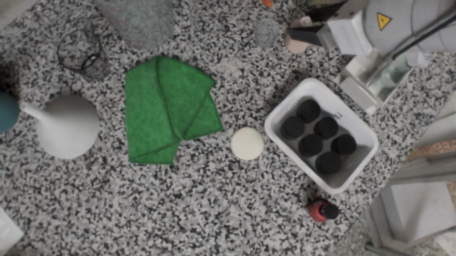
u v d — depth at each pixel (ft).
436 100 1.651
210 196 1.476
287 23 1.708
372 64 1.577
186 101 1.530
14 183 1.437
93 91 1.565
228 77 1.616
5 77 1.559
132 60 1.613
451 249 4.310
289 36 1.562
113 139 1.514
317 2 1.723
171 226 1.434
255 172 1.512
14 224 1.387
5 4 1.348
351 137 1.467
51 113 1.297
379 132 1.590
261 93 1.605
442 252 4.294
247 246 1.430
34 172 1.455
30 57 1.591
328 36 1.208
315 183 1.513
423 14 0.847
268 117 1.425
